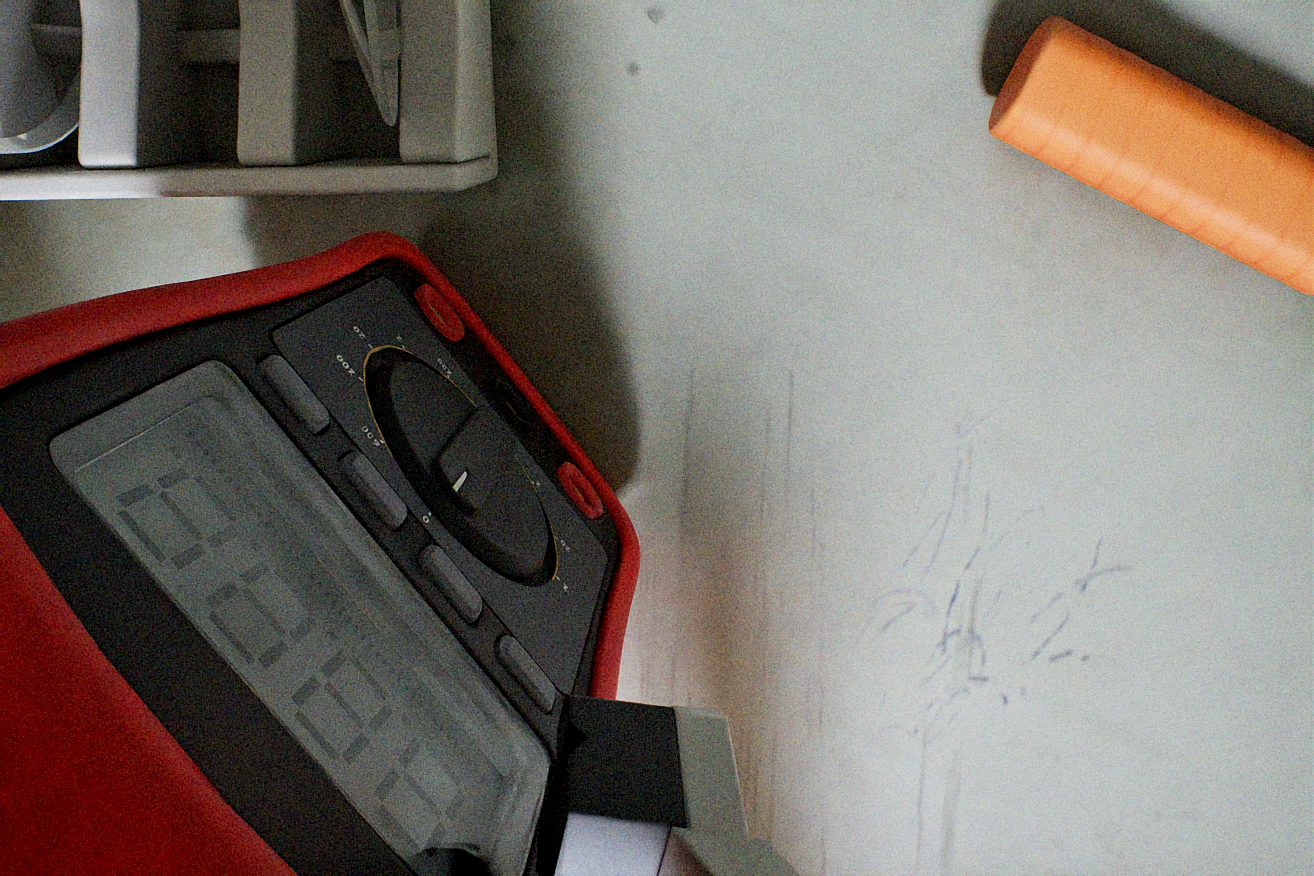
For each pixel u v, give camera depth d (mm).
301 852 88
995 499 208
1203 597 210
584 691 148
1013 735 219
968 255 197
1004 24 188
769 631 217
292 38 173
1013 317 199
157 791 79
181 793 80
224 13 191
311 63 179
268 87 173
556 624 154
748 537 213
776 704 221
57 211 207
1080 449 204
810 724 221
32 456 89
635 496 212
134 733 79
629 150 197
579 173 199
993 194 194
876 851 227
